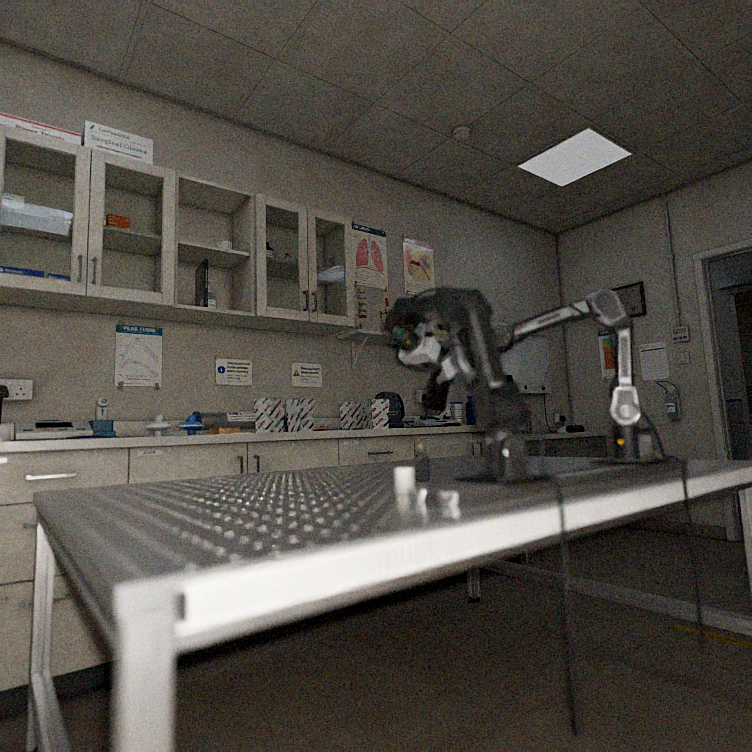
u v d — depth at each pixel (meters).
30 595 1.634
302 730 1.474
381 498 1.063
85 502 1.189
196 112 2.792
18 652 1.598
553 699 1.590
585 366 4.521
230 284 2.772
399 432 2.608
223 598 0.521
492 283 4.163
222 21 2.215
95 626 1.730
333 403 3.092
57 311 2.274
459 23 2.275
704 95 2.845
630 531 3.987
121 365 2.403
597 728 1.430
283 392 2.899
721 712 1.485
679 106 2.936
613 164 3.562
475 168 3.552
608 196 4.070
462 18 2.248
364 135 3.107
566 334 4.689
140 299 2.200
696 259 3.817
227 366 2.715
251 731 1.479
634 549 3.420
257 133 3.007
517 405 0.963
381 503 0.990
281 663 1.912
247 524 0.810
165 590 0.514
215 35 2.287
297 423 2.378
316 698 1.649
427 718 1.511
